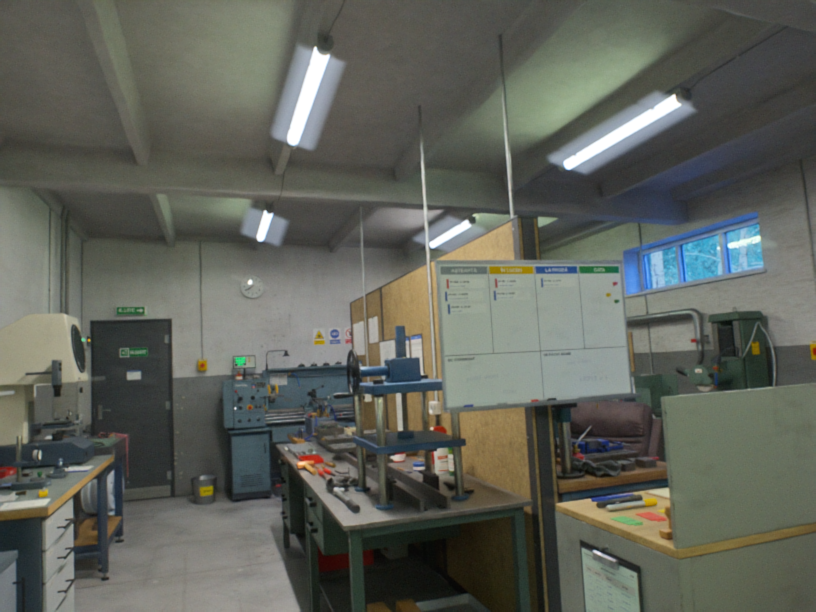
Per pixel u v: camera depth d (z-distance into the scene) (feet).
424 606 9.558
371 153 15.272
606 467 9.047
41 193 16.717
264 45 10.057
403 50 10.333
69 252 20.583
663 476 9.007
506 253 9.078
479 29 9.731
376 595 10.325
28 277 15.930
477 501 8.387
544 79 11.495
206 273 24.075
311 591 10.996
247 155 15.093
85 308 22.625
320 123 13.331
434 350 12.029
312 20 8.973
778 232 15.989
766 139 14.803
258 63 10.646
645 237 21.020
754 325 16.133
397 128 13.715
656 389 17.951
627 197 18.434
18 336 12.633
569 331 8.672
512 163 16.262
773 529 4.156
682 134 14.400
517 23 9.522
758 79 11.610
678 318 19.589
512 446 9.018
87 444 13.373
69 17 9.072
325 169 15.681
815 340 15.038
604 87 11.871
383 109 12.687
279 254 25.023
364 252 26.119
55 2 8.687
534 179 16.094
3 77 10.831
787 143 14.969
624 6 9.157
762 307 16.521
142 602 12.240
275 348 24.555
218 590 12.747
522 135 14.291
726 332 16.436
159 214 18.818
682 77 10.627
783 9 7.550
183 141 14.153
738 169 16.479
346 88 11.693
